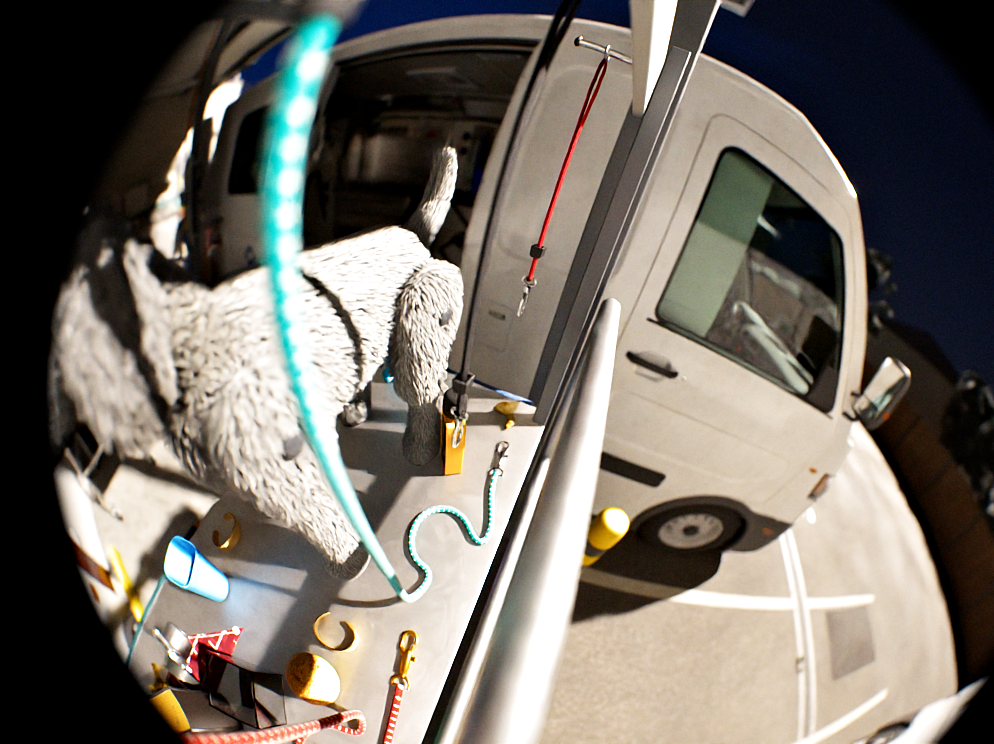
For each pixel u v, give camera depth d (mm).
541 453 879
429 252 2687
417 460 451
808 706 804
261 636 149
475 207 963
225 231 1012
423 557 354
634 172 345
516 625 130
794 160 630
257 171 888
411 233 312
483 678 105
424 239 350
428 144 2083
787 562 2023
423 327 311
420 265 310
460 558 374
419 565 336
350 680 177
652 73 187
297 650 169
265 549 242
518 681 102
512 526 1169
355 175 2080
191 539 161
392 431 499
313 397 84
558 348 530
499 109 1810
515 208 931
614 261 599
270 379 132
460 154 2133
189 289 76
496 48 646
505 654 115
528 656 114
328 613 228
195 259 920
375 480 414
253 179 914
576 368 695
